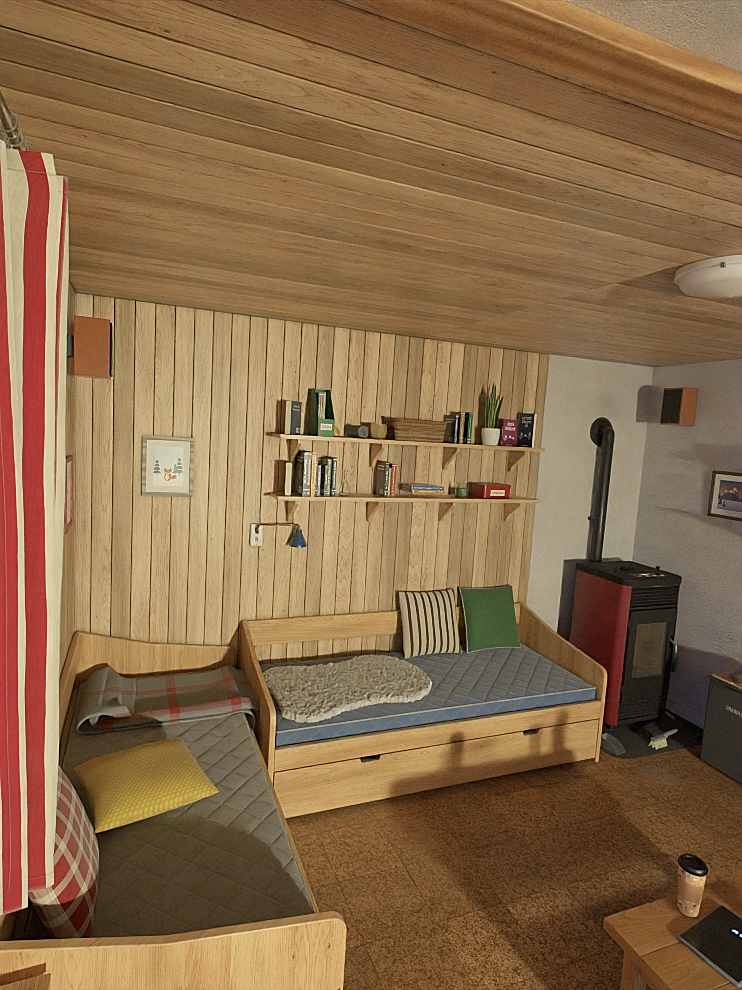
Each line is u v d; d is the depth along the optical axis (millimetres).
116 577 3104
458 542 3867
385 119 1110
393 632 3733
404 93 1021
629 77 894
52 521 927
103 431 2995
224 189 1490
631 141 1138
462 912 2281
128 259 2211
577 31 802
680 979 1594
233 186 1467
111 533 3070
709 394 3881
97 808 1956
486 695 3176
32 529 915
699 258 1805
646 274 2002
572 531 4212
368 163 1294
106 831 1970
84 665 3068
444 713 3023
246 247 1964
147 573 3160
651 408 4314
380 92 1022
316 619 3525
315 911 1790
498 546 3989
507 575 4047
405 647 3608
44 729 968
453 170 1303
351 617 3610
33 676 951
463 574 3912
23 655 921
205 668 3308
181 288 2640
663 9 794
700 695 3909
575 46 831
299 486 3276
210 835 1980
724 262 1766
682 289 1962
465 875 2471
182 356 3091
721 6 784
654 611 3737
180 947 1393
